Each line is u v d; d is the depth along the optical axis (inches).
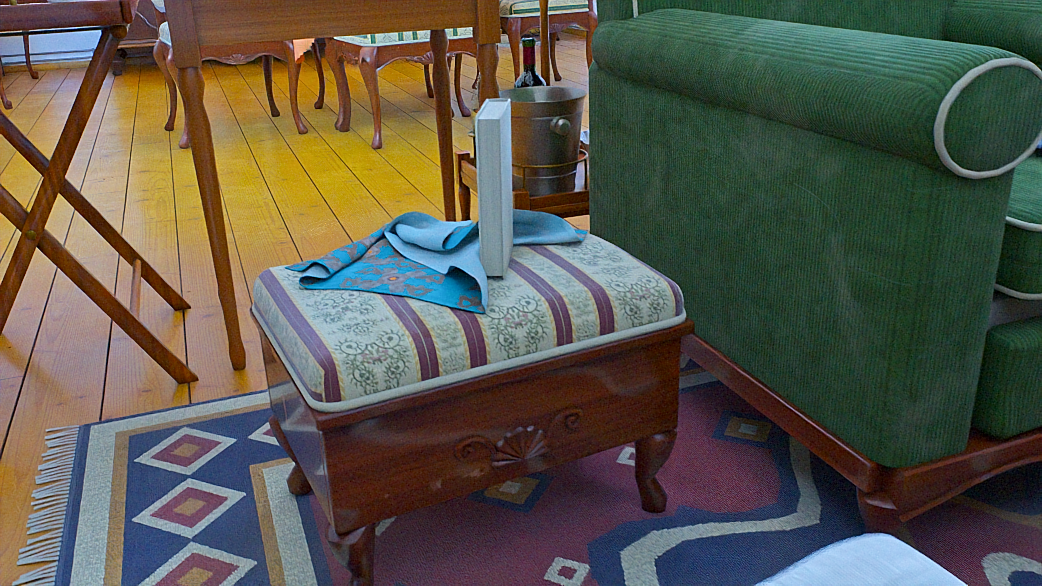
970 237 36.55
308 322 39.39
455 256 44.52
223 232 62.84
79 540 47.70
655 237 56.62
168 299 77.36
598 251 46.00
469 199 85.91
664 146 53.65
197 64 58.24
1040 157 45.55
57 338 73.26
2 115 68.22
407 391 37.44
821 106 38.98
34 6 50.79
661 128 53.64
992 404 41.13
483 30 64.19
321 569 44.84
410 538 46.90
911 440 39.51
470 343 38.45
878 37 38.62
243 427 58.20
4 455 56.58
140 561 45.90
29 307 79.78
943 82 33.58
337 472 37.95
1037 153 46.32
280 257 90.08
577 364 41.98
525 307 39.96
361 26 61.59
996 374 40.63
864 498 41.16
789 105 41.13
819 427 43.39
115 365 68.17
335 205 106.91
